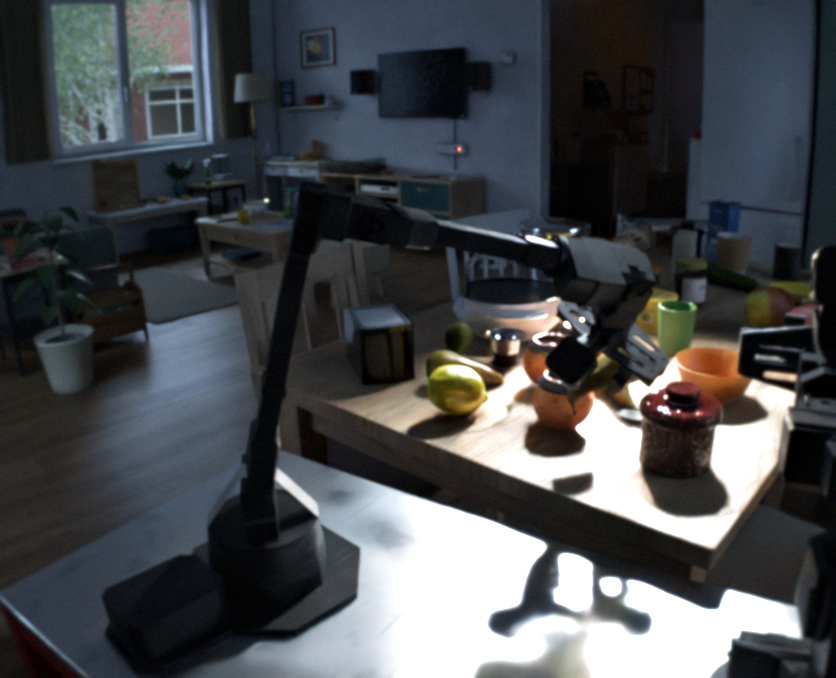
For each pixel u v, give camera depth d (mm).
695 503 808
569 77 6071
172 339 3764
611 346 814
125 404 2926
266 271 1555
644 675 609
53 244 3065
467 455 947
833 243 3334
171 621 630
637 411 1040
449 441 988
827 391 498
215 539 705
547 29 4873
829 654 196
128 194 5760
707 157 3647
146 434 2651
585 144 6394
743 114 3447
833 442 380
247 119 6672
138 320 3689
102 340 3566
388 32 5783
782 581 1074
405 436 1014
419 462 1088
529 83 5010
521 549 817
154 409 2879
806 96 3197
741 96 3427
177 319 4122
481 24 5146
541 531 2021
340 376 1228
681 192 7521
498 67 5151
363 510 907
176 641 638
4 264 3092
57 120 5450
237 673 622
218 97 6392
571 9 5904
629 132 6443
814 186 3330
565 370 772
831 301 499
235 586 701
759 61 3309
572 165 5994
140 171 6053
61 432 2653
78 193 5648
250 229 4563
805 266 3466
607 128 6749
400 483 1447
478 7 5121
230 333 3847
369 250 4315
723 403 1074
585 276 697
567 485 864
